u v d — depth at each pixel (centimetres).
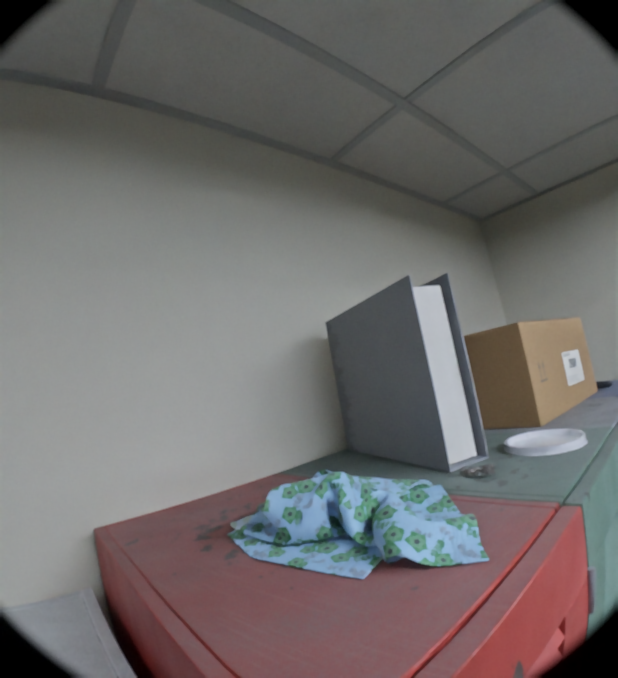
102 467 51.2
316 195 94.7
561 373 73.7
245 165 81.8
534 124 92.9
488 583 21.9
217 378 66.0
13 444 44.8
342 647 18.6
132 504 52.5
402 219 119.0
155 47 55.7
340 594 24.3
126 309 58.7
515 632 18.9
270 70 65.6
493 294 152.4
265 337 74.6
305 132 85.6
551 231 138.2
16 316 48.4
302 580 27.2
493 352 70.5
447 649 17.0
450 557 25.9
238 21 54.1
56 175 55.6
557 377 71.9
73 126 58.8
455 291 130.8
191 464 59.6
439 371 52.4
